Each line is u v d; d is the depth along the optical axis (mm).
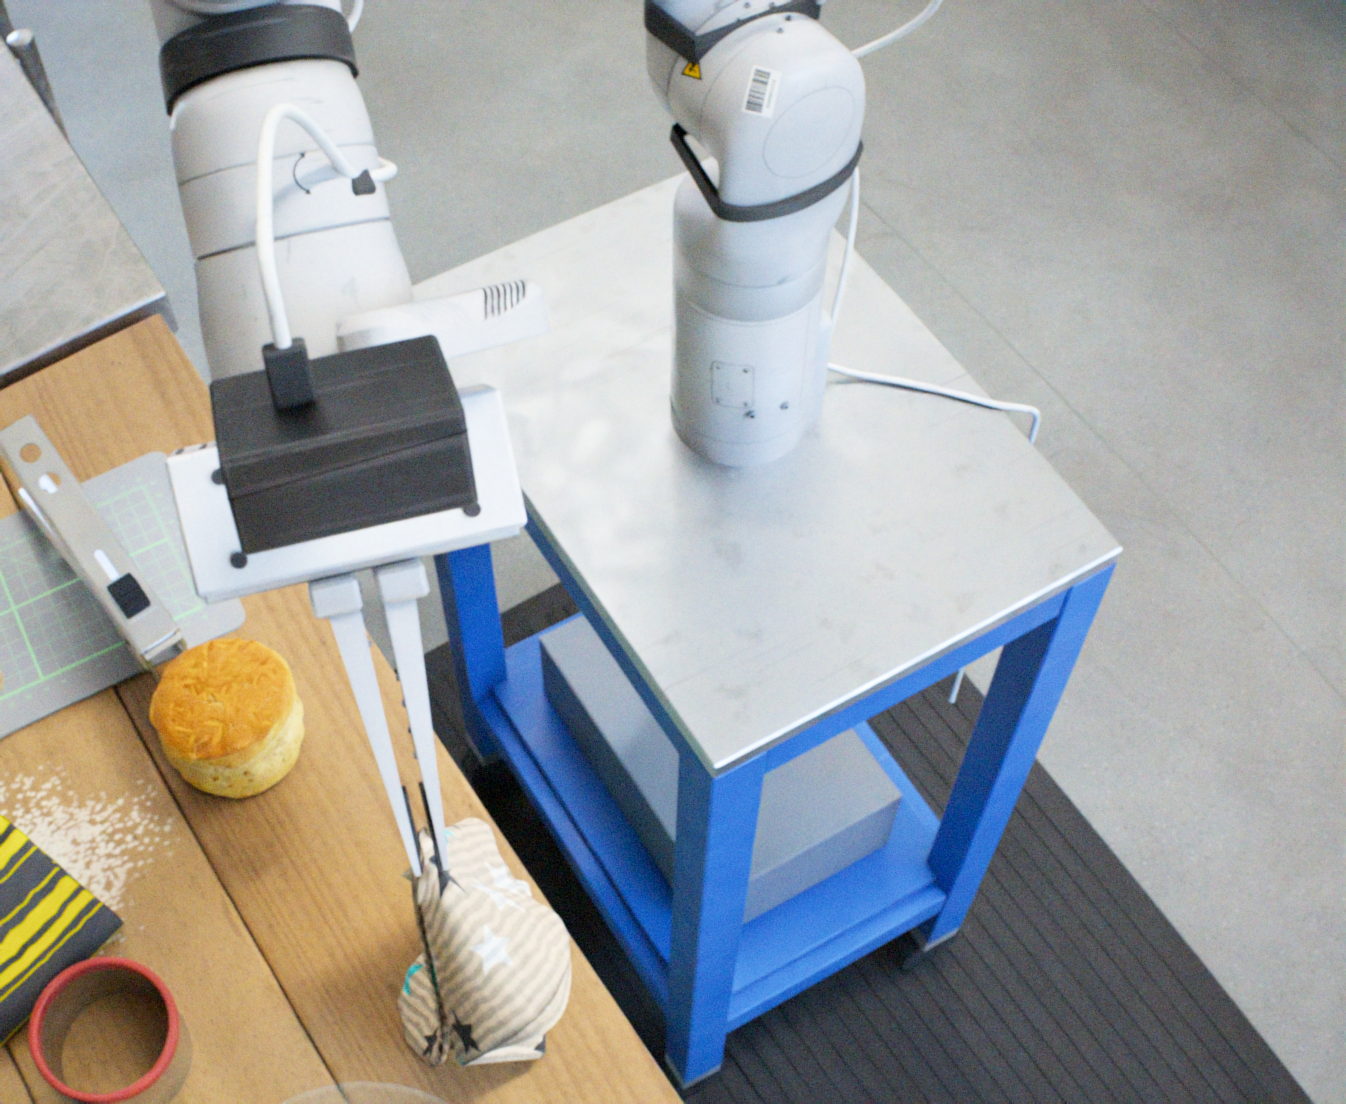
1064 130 2314
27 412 964
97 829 827
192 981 786
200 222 559
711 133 866
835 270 1196
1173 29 2428
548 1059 760
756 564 1073
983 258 2191
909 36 2426
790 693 1026
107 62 2481
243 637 879
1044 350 2107
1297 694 1844
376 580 597
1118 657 1879
